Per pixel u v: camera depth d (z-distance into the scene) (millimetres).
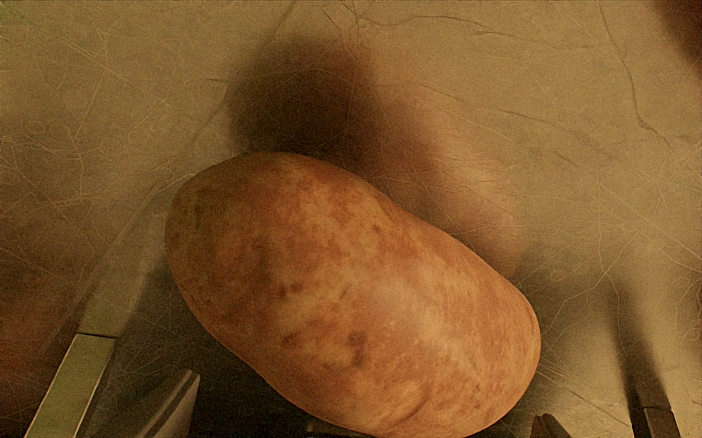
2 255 187
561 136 179
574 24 162
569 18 161
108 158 172
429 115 172
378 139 175
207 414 230
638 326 222
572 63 167
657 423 241
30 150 170
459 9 158
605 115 176
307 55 161
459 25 160
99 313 201
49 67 158
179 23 154
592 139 180
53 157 171
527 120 175
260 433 238
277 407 231
